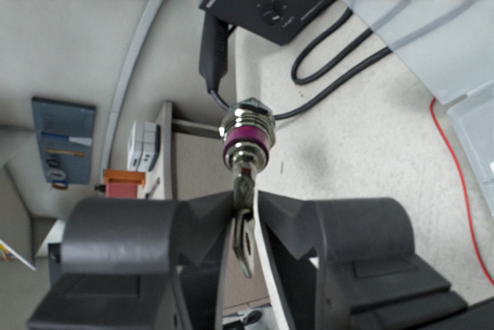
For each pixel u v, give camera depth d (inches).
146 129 23.26
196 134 30.55
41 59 10.78
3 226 14.58
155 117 26.72
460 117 7.70
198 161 27.87
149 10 14.28
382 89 9.10
